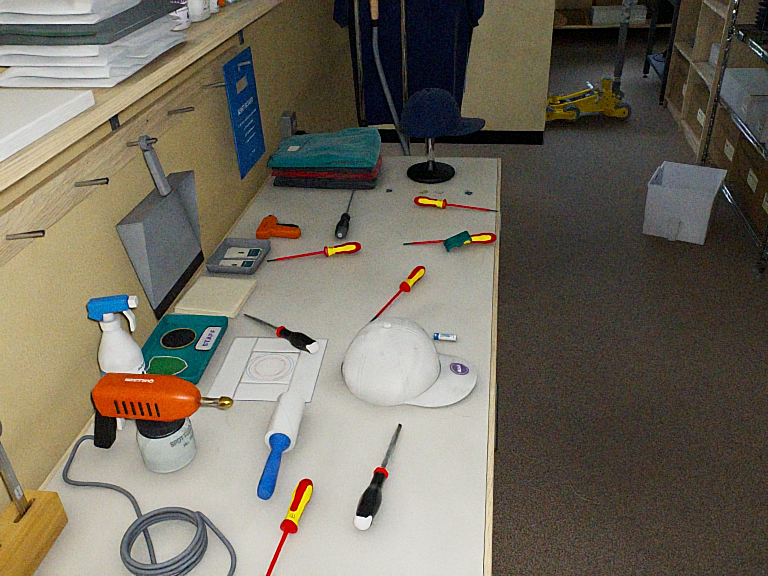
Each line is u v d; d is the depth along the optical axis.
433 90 2.144
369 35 2.874
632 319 3.119
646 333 3.026
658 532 2.155
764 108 3.477
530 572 2.052
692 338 2.984
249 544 1.081
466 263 1.790
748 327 3.036
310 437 1.274
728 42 3.984
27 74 1.018
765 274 3.398
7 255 1.111
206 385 1.412
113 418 1.215
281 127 2.534
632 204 4.109
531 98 4.834
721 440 2.474
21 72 1.019
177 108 1.674
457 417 1.304
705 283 3.349
